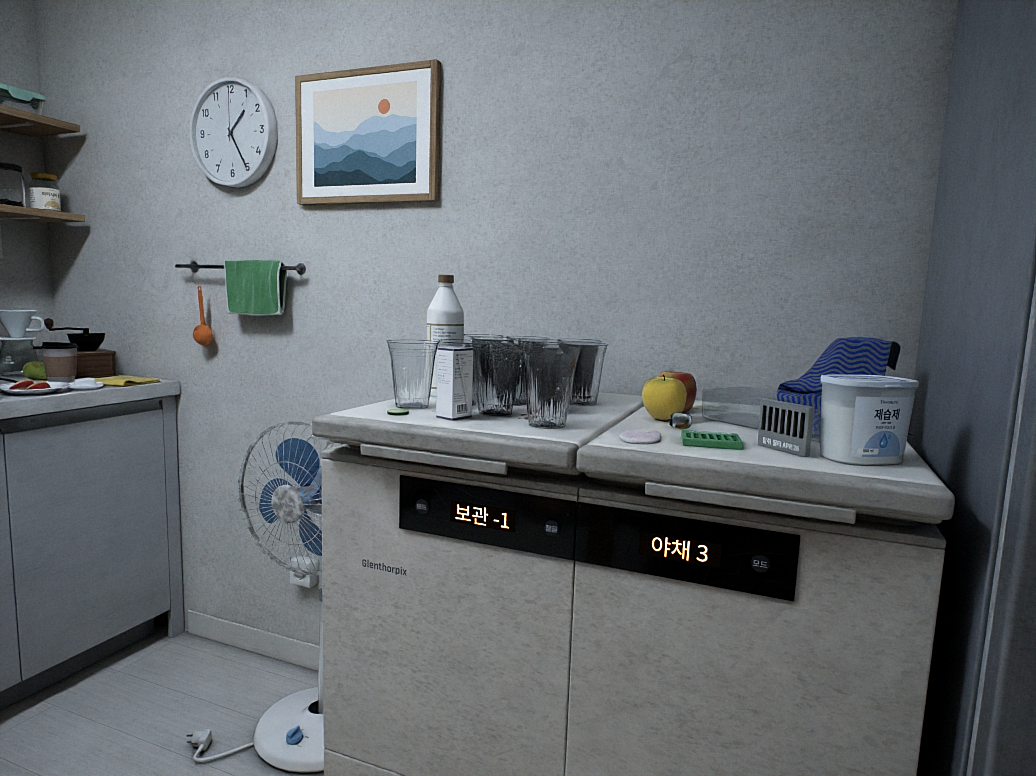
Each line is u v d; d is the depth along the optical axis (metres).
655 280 1.530
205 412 2.114
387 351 1.829
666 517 0.918
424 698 1.115
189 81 1.985
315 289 1.897
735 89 1.420
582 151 1.560
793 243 1.411
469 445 0.994
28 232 2.239
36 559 1.783
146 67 2.043
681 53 1.453
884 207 1.340
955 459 0.953
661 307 1.532
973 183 0.991
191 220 2.045
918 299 1.336
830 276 1.392
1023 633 0.691
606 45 1.512
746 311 1.463
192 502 2.183
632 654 0.965
